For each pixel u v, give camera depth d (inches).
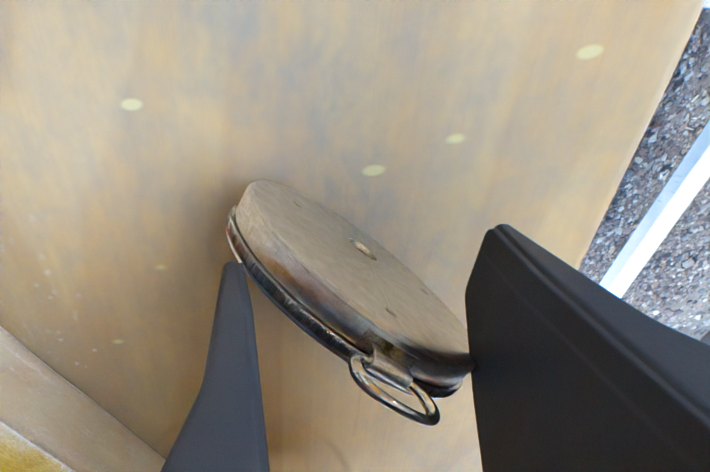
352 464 6.22
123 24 3.18
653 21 3.12
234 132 3.58
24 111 3.54
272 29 3.17
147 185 3.86
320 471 6.34
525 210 3.92
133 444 5.82
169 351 5.03
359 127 3.54
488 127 3.52
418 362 2.61
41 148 3.71
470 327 3.02
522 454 2.71
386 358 2.41
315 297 2.45
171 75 3.36
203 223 4.06
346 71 3.31
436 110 3.46
